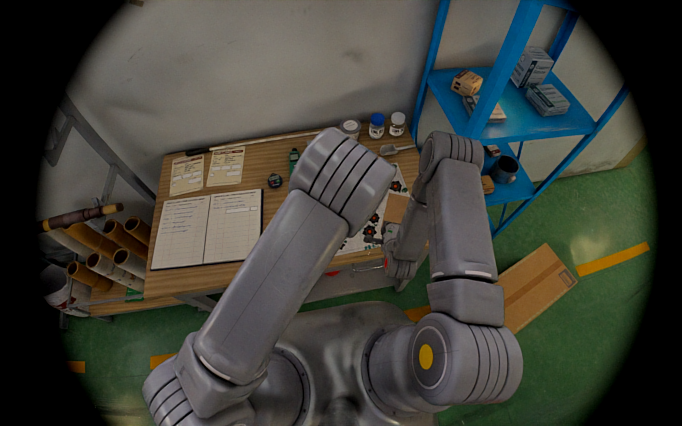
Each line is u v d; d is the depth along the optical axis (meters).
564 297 1.747
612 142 1.875
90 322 1.655
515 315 1.414
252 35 0.861
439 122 1.401
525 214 2.057
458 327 0.313
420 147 1.548
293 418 0.408
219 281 0.919
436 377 0.305
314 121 1.242
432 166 0.462
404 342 0.401
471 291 0.334
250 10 0.790
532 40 1.044
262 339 0.268
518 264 1.550
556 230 1.990
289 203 0.274
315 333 0.511
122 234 1.356
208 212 1.036
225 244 0.969
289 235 0.272
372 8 0.859
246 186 1.105
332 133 0.278
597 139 1.804
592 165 2.148
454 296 0.336
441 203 0.415
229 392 0.266
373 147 1.202
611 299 1.724
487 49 1.063
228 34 0.839
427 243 0.985
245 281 0.271
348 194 0.264
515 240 1.953
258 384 0.304
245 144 1.203
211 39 0.838
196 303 1.173
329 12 0.847
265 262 0.271
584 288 1.772
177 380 0.292
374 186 0.263
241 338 0.269
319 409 0.436
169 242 0.975
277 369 0.412
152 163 1.239
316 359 0.480
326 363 0.481
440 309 0.354
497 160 1.481
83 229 1.228
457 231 0.380
